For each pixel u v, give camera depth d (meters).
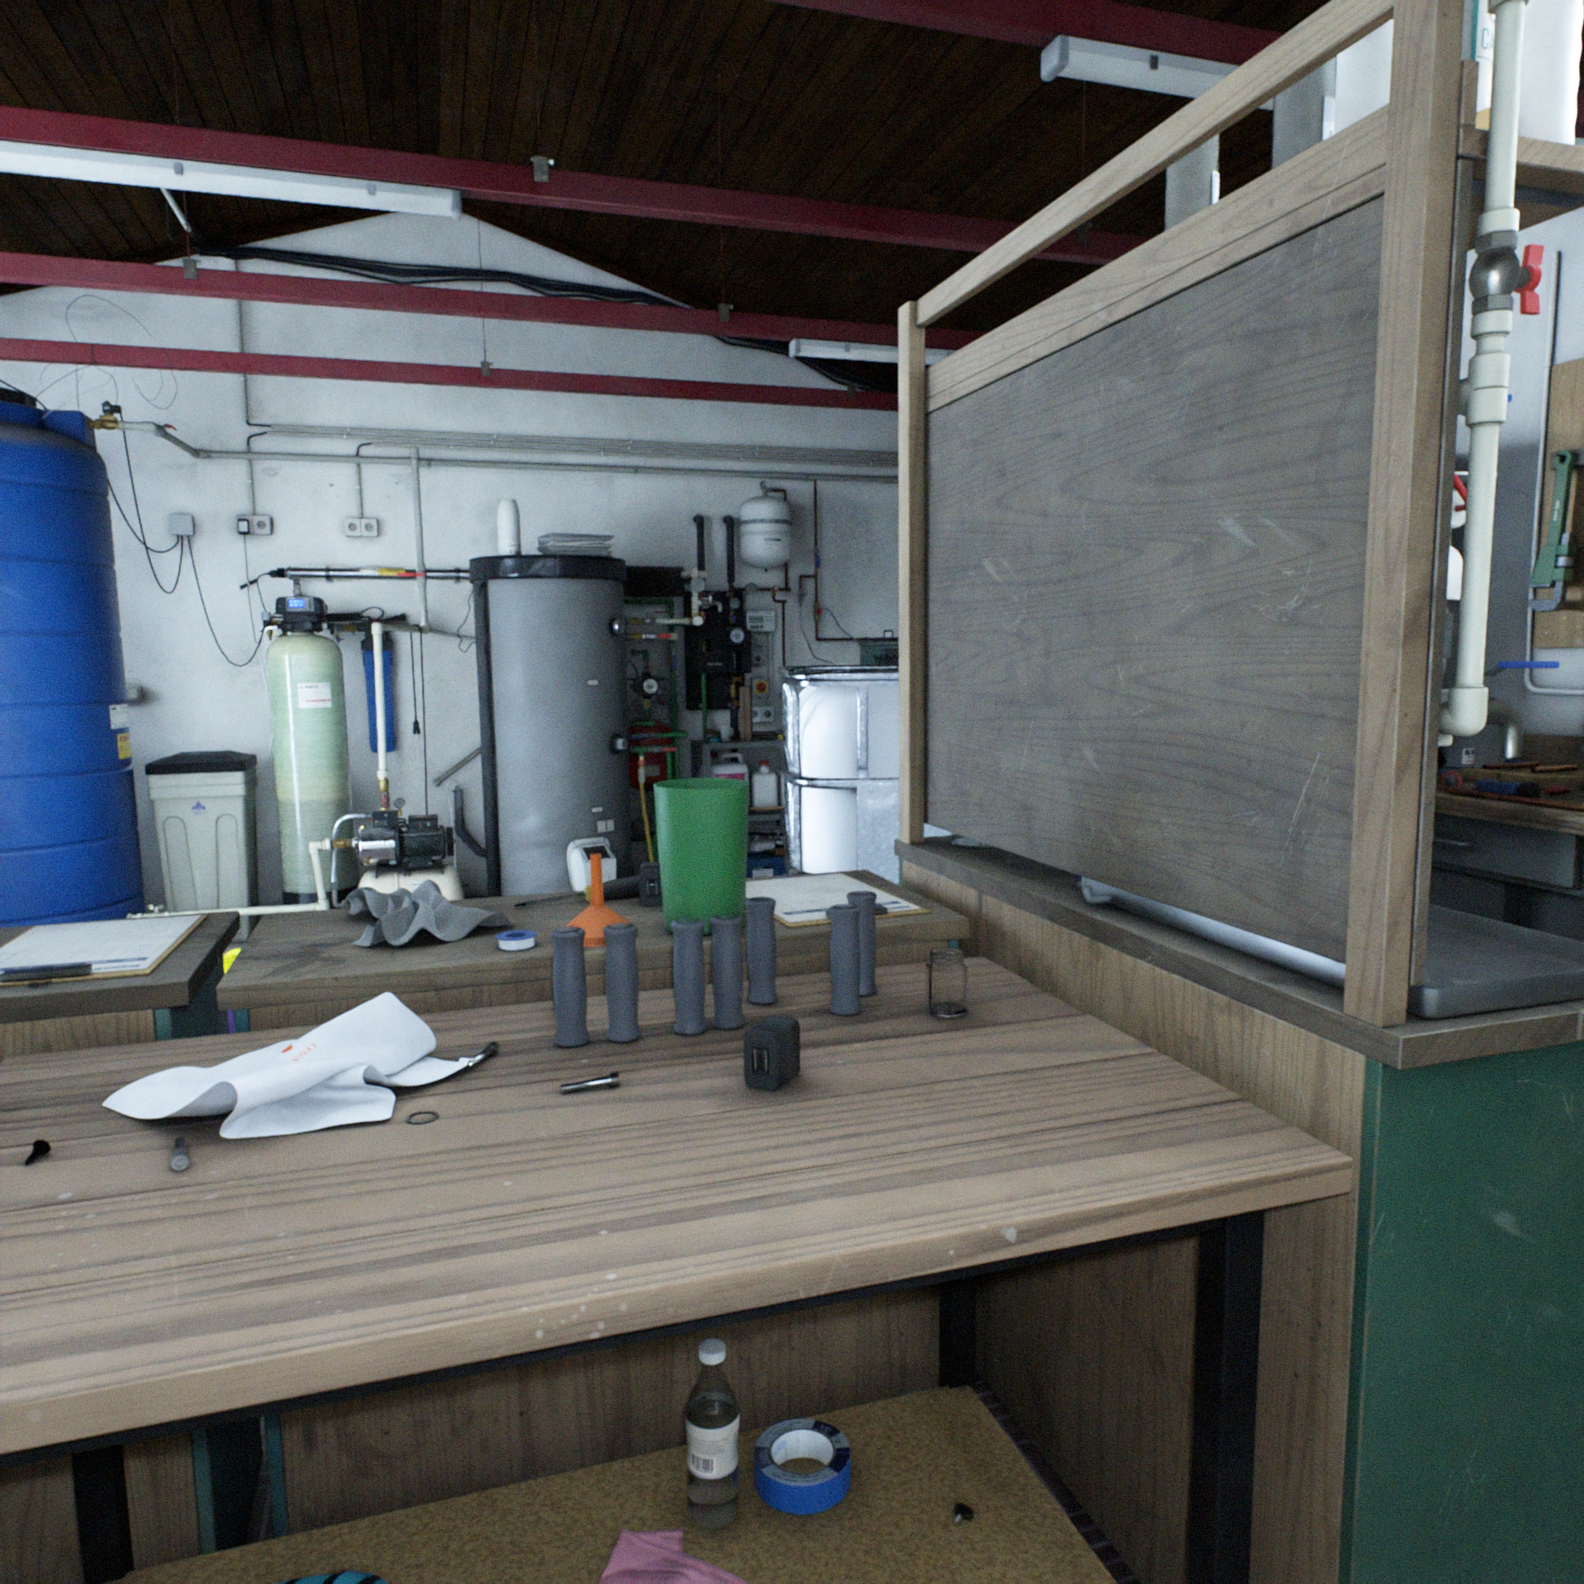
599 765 5.109
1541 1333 1.109
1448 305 0.934
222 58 3.800
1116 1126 1.046
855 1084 1.155
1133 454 1.355
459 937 1.557
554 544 4.977
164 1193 0.937
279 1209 0.908
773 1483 1.377
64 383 5.088
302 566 5.391
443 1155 1.002
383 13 3.831
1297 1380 1.125
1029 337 1.568
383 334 5.463
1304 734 1.113
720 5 3.480
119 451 5.184
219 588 5.374
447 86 4.430
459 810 5.716
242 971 1.415
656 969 1.514
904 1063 1.212
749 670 6.026
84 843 4.438
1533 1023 1.029
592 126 4.427
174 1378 0.701
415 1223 0.883
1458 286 0.931
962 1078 1.170
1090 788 1.480
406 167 2.670
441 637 5.706
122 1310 0.769
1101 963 1.422
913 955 1.628
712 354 5.954
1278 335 1.119
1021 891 1.609
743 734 5.853
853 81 3.672
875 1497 1.396
